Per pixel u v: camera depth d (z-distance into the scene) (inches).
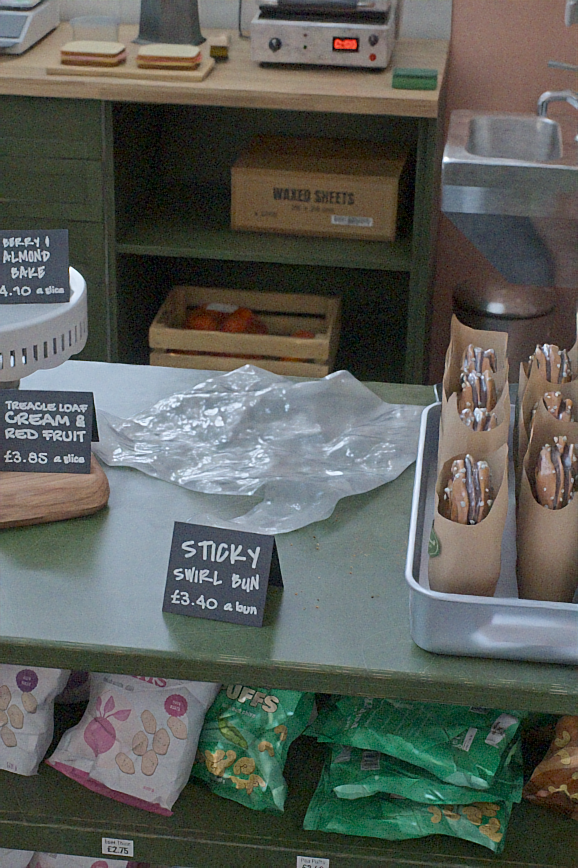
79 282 79.99
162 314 158.03
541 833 65.65
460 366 72.64
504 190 124.64
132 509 69.63
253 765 67.23
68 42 153.23
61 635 60.64
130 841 65.22
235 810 66.52
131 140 151.94
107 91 140.18
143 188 158.83
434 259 161.05
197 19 153.97
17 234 77.37
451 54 158.86
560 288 167.07
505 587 64.26
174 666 59.91
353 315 170.20
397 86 139.60
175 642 60.39
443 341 170.97
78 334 78.24
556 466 60.59
